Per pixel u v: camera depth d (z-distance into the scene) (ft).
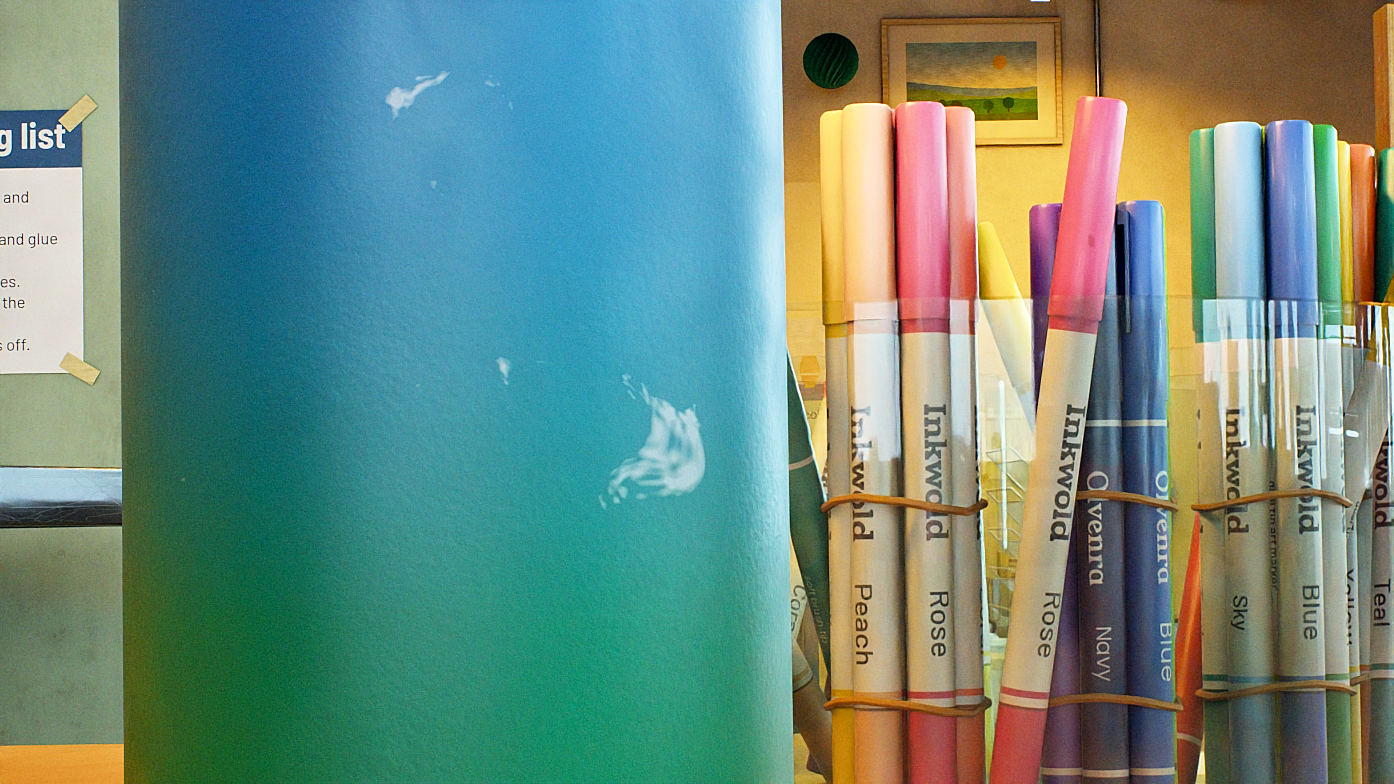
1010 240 39.860
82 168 11.202
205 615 1.219
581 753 1.195
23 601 11.128
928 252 2.517
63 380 11.166
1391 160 2.861
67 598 11.129
